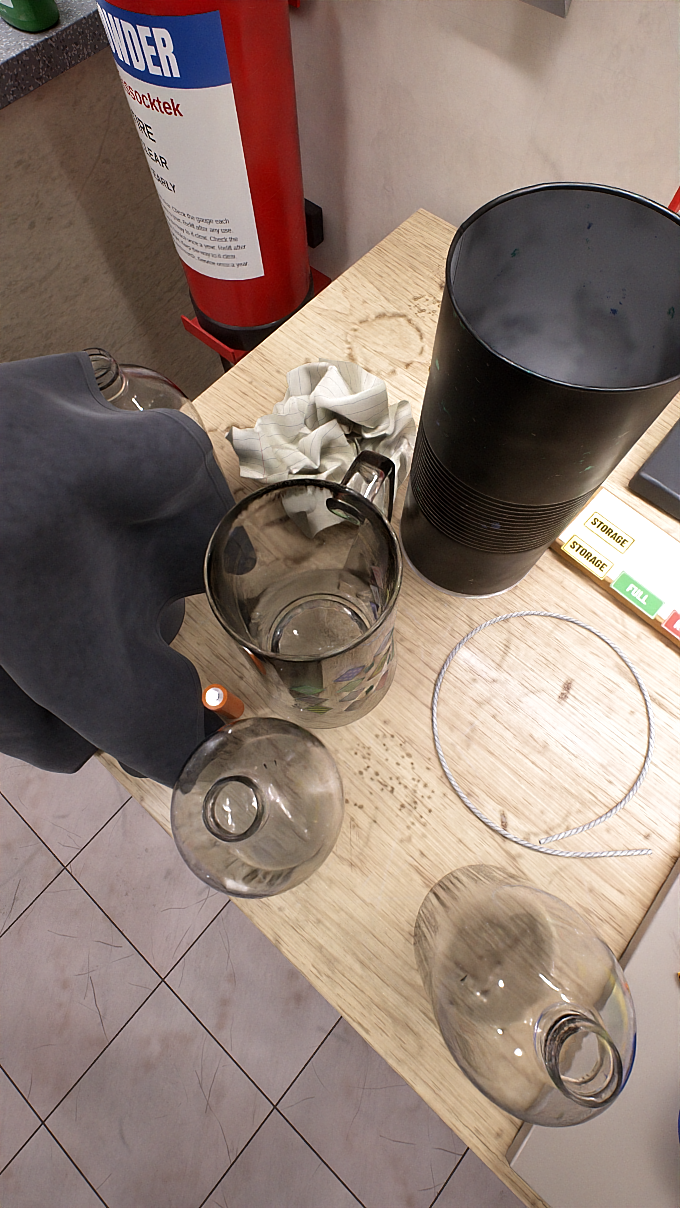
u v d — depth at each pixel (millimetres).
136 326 818
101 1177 914
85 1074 965
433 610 352
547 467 207
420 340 429
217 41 365
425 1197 899
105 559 225
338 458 377
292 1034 981
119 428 201
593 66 342
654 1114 251
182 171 446
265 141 436
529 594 354
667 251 200
